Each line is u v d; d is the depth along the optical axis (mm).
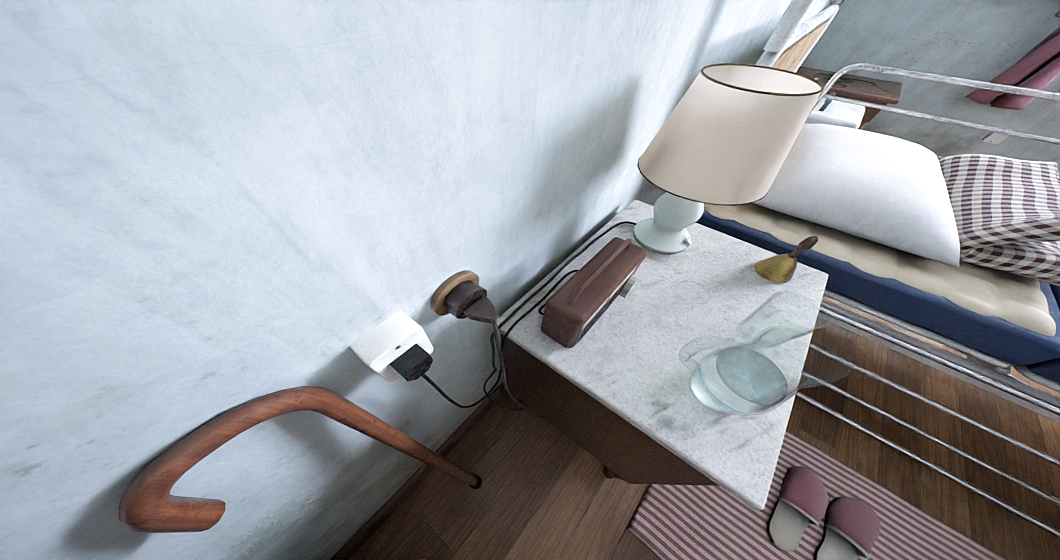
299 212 195
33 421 156
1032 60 1446
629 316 539
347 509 585
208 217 161
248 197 170
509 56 248
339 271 245
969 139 1796
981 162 920
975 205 806
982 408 1050
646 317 538
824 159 858
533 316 534
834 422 1007
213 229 166
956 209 823
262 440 293
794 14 534
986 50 1581
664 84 537
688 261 636
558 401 655
